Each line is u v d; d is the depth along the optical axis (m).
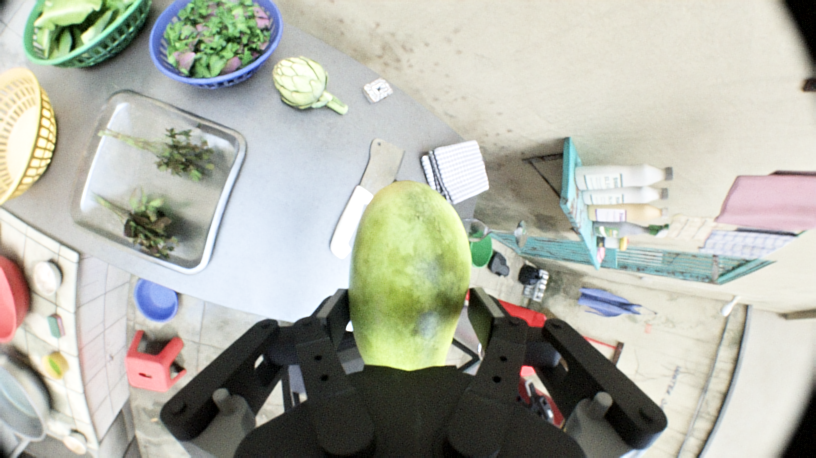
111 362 0.404
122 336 0.515
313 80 0.283
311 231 0.385
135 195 0.197
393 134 0.461
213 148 0.265
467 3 0.223
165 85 0.213
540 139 0.468
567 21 0.178
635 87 0.199
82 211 0.148
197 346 0.770
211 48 0.207
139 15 0.118
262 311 0.341
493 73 0.344
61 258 0.217
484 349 0.087
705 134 0.149
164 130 0.228
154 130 0.217
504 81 0.352
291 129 0.350
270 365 0.072
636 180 0.290
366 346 0.101
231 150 0.298
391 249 0.094
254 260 0.333
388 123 0.453
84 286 0.299
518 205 0.943
